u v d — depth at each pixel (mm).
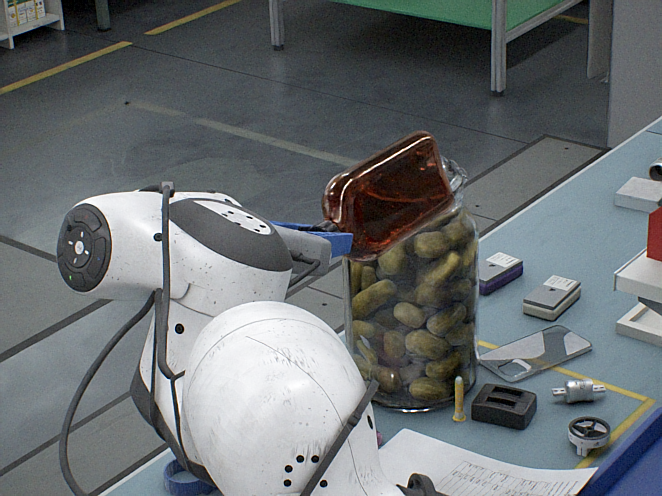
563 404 1842
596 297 2085
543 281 2084
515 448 1761
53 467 3117
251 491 805
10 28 5598
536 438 1778
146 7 6029
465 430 1799
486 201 4213
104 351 1074
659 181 2414
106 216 1116
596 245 2230
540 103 4883
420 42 5490
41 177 4507
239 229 1113
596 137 4604
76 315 3712
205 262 1103
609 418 1810
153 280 1113
